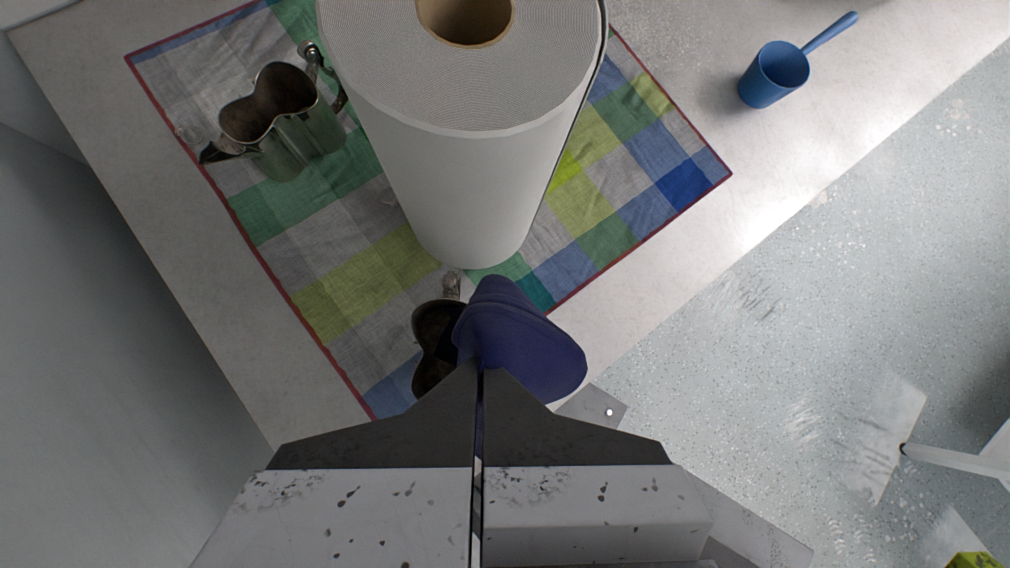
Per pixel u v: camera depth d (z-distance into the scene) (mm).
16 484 243
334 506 59
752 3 473
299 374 337
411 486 63
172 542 306
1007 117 1670
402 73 147
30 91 431
